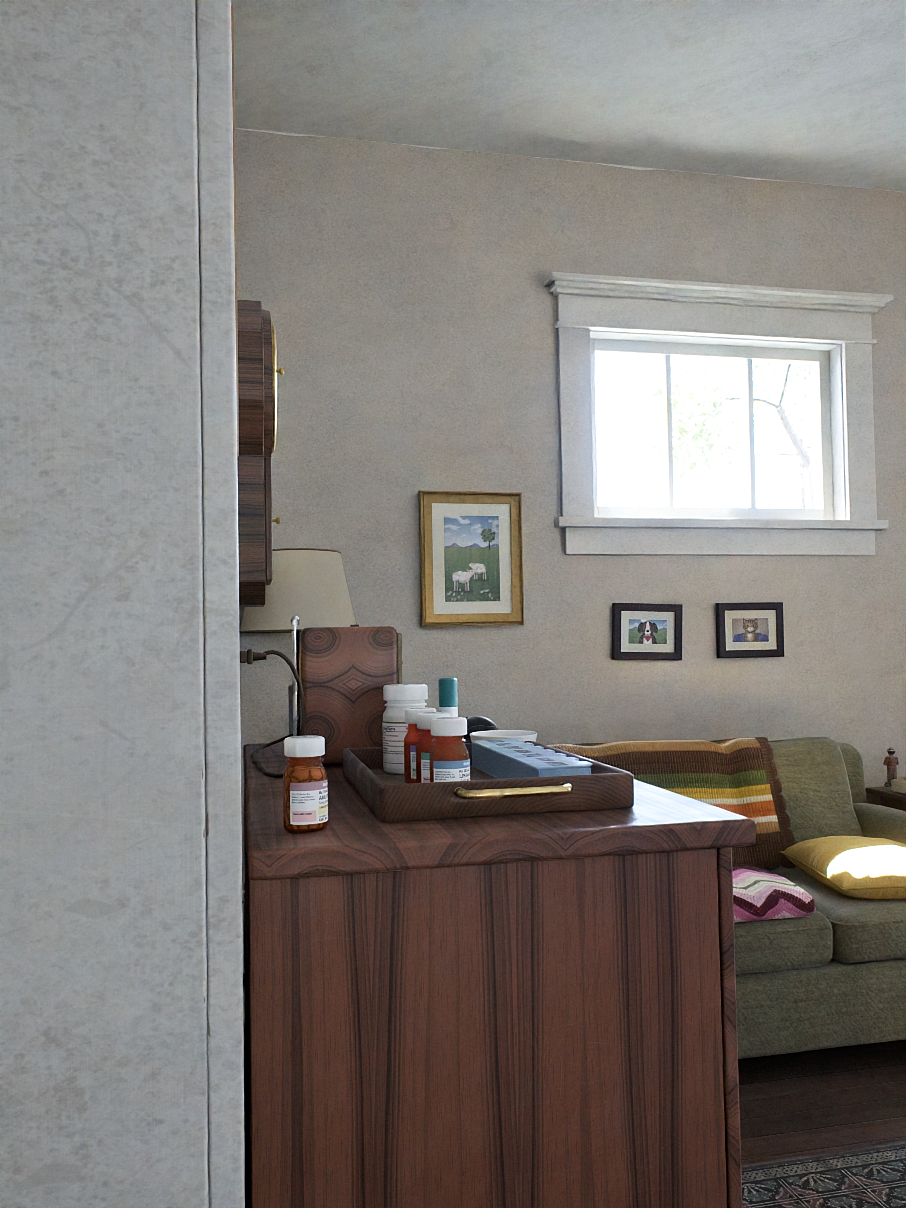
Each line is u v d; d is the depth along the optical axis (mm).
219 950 539
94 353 530
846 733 3546
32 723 517
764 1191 2045
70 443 526
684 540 3411
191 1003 530
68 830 519
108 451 530
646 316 3403
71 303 529
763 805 3086
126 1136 521
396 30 2653
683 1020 753
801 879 2895
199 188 551
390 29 2648
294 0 2523
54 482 524
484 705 3250
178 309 541
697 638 3429
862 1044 2783
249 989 684
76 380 528
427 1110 707
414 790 768
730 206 3514
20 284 523
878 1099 2454
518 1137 721
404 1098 704
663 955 751
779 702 3491
